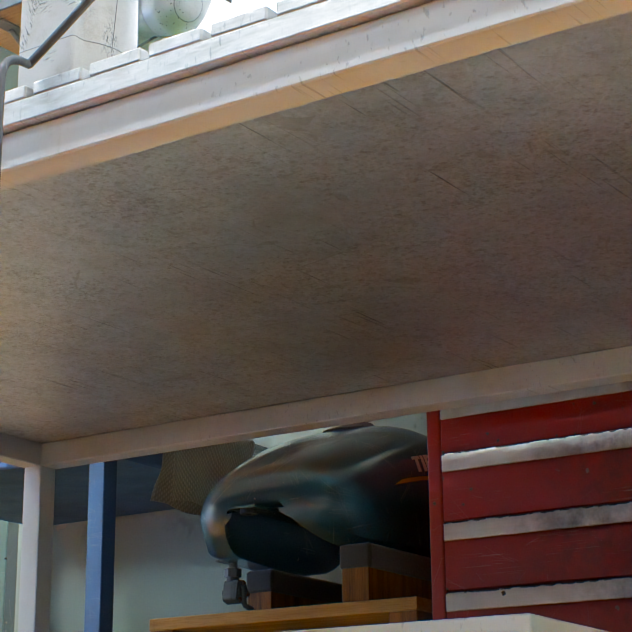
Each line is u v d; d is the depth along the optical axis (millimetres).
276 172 1488
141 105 1324
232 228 1625
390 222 1604
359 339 1979
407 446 2487
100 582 2610
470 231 1626
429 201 1551
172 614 3104
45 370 2125
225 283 1786
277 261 1716
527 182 1504
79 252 1696
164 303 1854
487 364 2077
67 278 1775
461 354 2035
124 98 1338
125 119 1331
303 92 1248
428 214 1583
